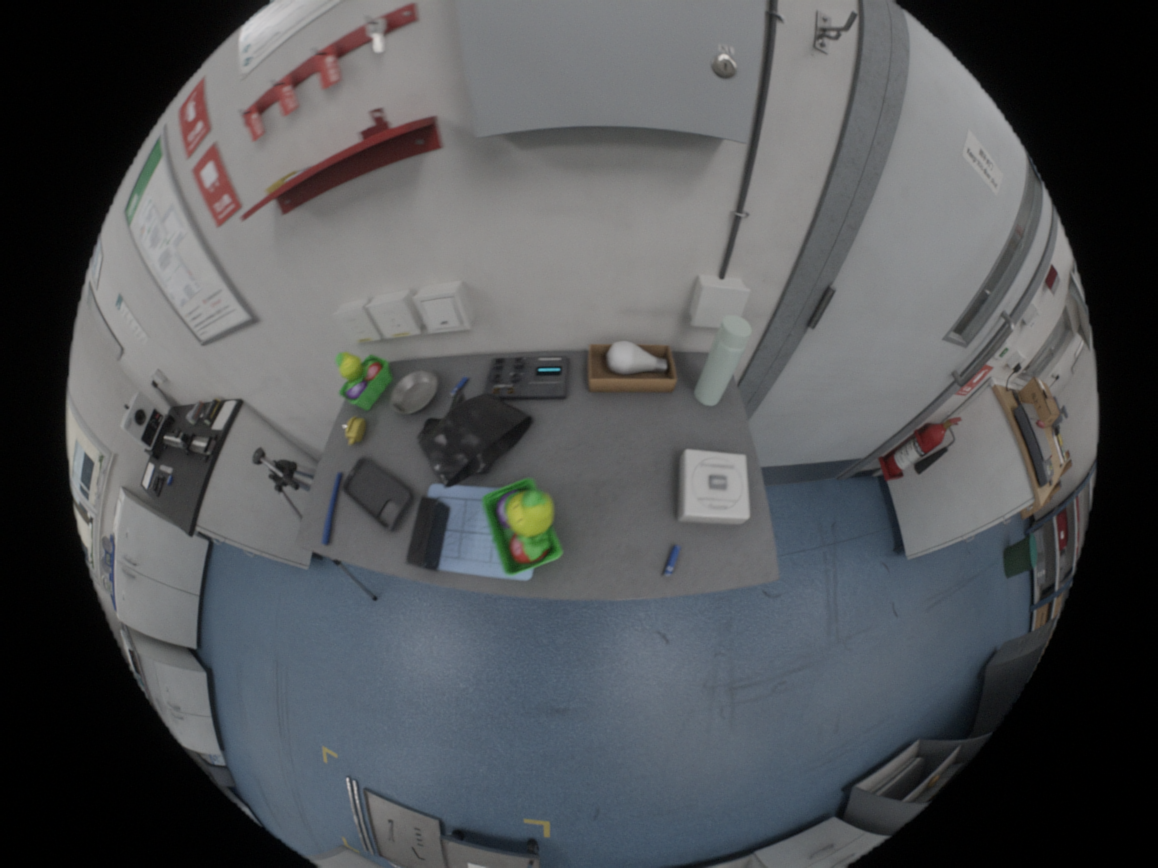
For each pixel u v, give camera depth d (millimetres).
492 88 184
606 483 449
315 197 286
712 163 294
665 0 98
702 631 1005
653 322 547
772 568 361
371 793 466
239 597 925
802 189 294
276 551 860
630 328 562
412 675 898
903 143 162
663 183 329
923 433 820
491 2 99
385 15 93
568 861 367
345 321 474
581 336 583
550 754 737
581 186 340
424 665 931
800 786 467
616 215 377
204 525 510
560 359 568
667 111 205
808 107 190
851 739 538
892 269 352
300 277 403
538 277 470
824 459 1081
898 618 826
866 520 1157
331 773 477
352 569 1142
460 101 226
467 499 437
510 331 571
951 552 908
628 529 411
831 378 642
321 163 197
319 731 619
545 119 219
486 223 383
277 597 990
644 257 434
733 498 391
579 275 467
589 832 488
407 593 1105
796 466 1127
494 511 400
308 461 1153
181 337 424
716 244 401
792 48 127
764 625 980
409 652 956
